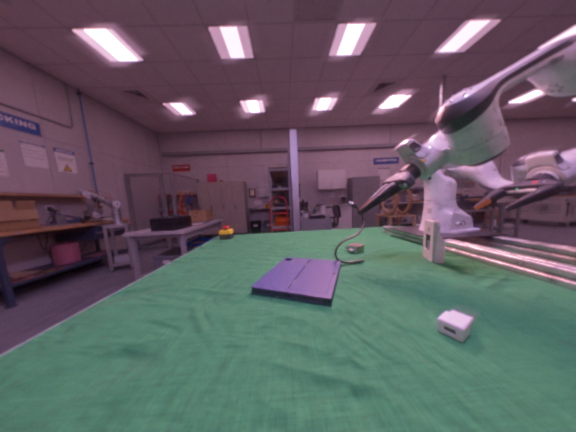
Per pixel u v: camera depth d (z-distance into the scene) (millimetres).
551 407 176
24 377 235
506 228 4312
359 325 300
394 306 347
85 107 3764
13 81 2766
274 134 6008
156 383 218
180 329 311
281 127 5917
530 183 577
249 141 6010
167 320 338
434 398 188
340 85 3880
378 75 3623
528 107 5361
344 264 582
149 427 175
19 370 246
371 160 6211
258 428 170
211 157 6036
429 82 3930
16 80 2798
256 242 968
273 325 310
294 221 3599
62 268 2714
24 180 2824
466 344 253
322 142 6087
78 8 2185
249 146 6030
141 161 5182
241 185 5711
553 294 363
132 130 4924
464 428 163
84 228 3104
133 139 4942
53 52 2768
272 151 5999
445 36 2807
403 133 6134
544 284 403
